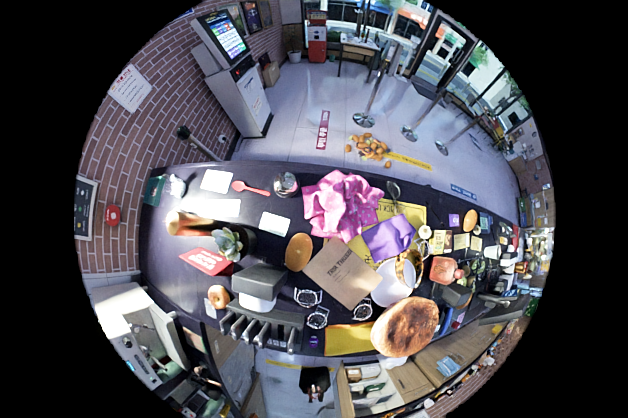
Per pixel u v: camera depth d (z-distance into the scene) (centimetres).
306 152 143.4
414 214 41.8
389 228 39.5
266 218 42.2
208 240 41.4
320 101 156.8
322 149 143.6
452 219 41.2
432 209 41.4
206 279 39.2
